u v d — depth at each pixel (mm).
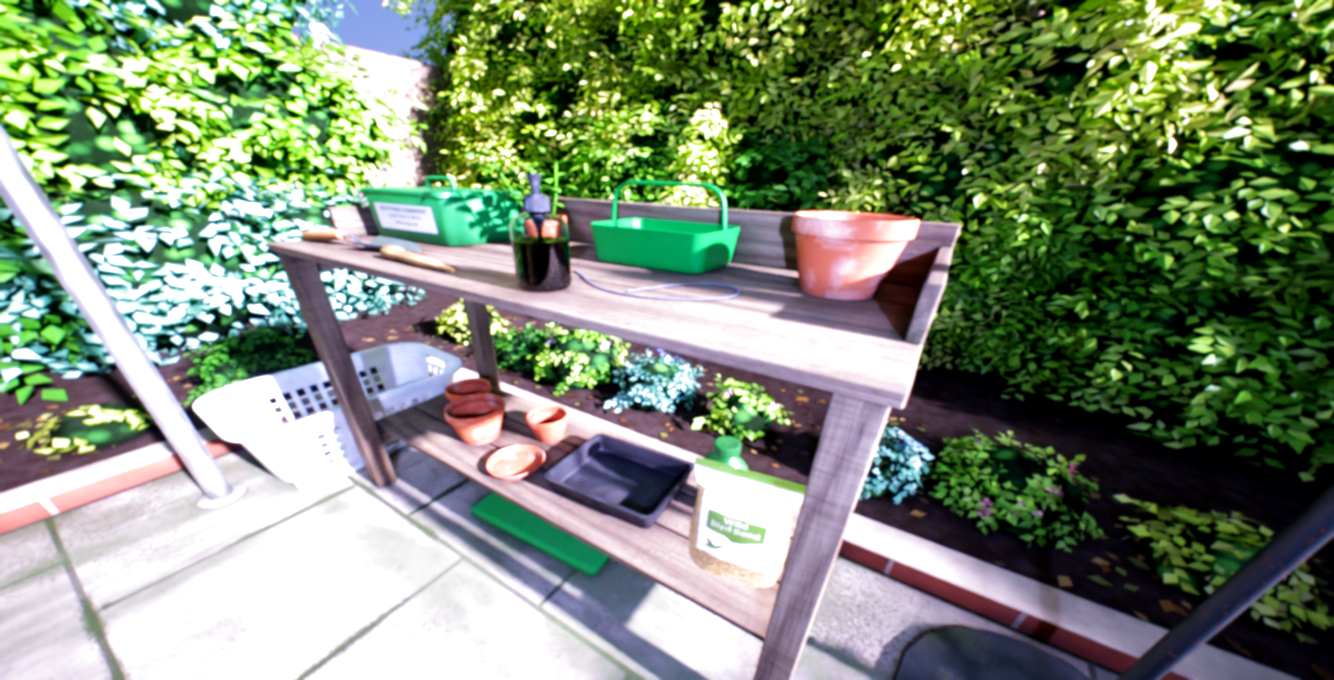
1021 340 1776
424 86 2828
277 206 1950
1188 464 1293
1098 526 1043
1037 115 1442
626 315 472
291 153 1940
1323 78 1171
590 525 806
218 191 1820
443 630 800
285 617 815
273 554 946
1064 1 1386
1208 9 1076
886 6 1455
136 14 1543
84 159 1463
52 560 915
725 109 2030
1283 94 1221
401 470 1221
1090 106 1248
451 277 615
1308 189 1070
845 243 514
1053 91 1356
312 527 1019
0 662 728
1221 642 782
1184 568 883
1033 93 1416
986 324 1692
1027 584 862
